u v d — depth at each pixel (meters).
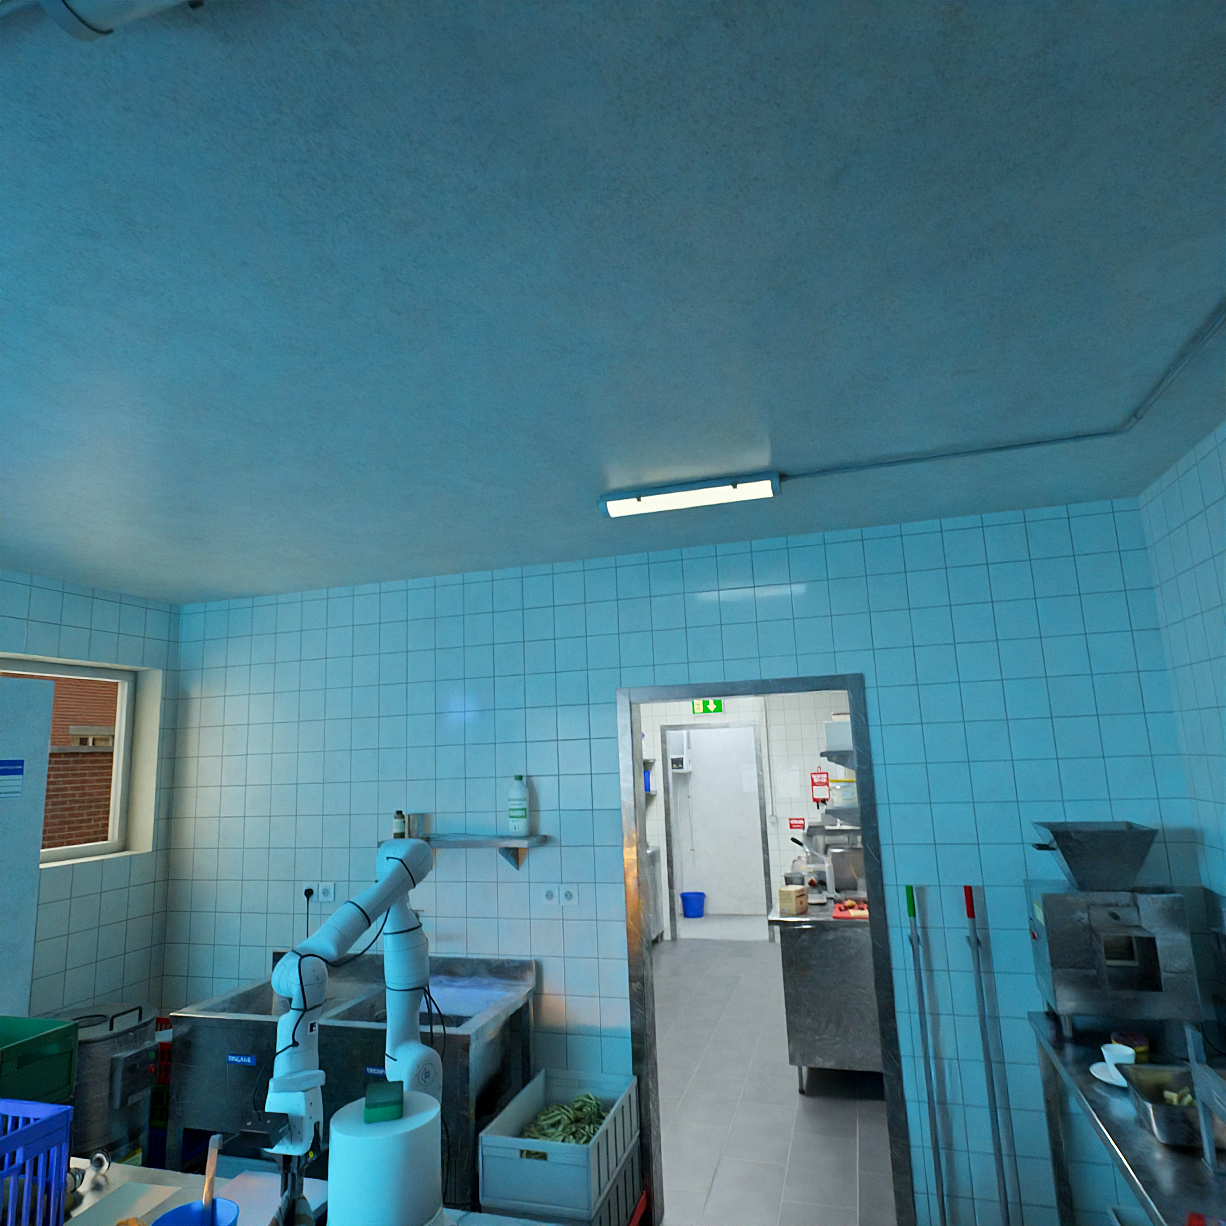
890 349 1.801
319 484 2.518
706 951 7.420
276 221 1.298
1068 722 2.948
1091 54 1.042
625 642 3.500
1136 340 1.805
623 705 3.446
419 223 1.316
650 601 3.496
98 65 0.999
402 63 1.014
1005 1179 2.786
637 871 3.319
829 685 3.207
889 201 1.309
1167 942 2.483
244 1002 3.410
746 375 1.899
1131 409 2.188
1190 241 1.448
